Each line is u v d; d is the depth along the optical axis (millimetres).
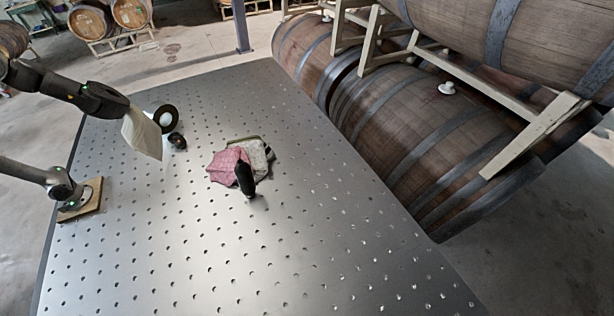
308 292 510
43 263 567
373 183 708
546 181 1591
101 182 748
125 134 684
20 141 2292
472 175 731
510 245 1296
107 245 603
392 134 947
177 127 943
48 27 4973
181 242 607
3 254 1401
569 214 1384
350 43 1293
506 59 503
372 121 1036
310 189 707
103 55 3805
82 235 624
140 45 3845
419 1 605
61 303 495
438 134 822
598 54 323
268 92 1081
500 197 676
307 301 497
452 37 603
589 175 1587
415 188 874
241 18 3007
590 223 1317
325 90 1393
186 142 853
